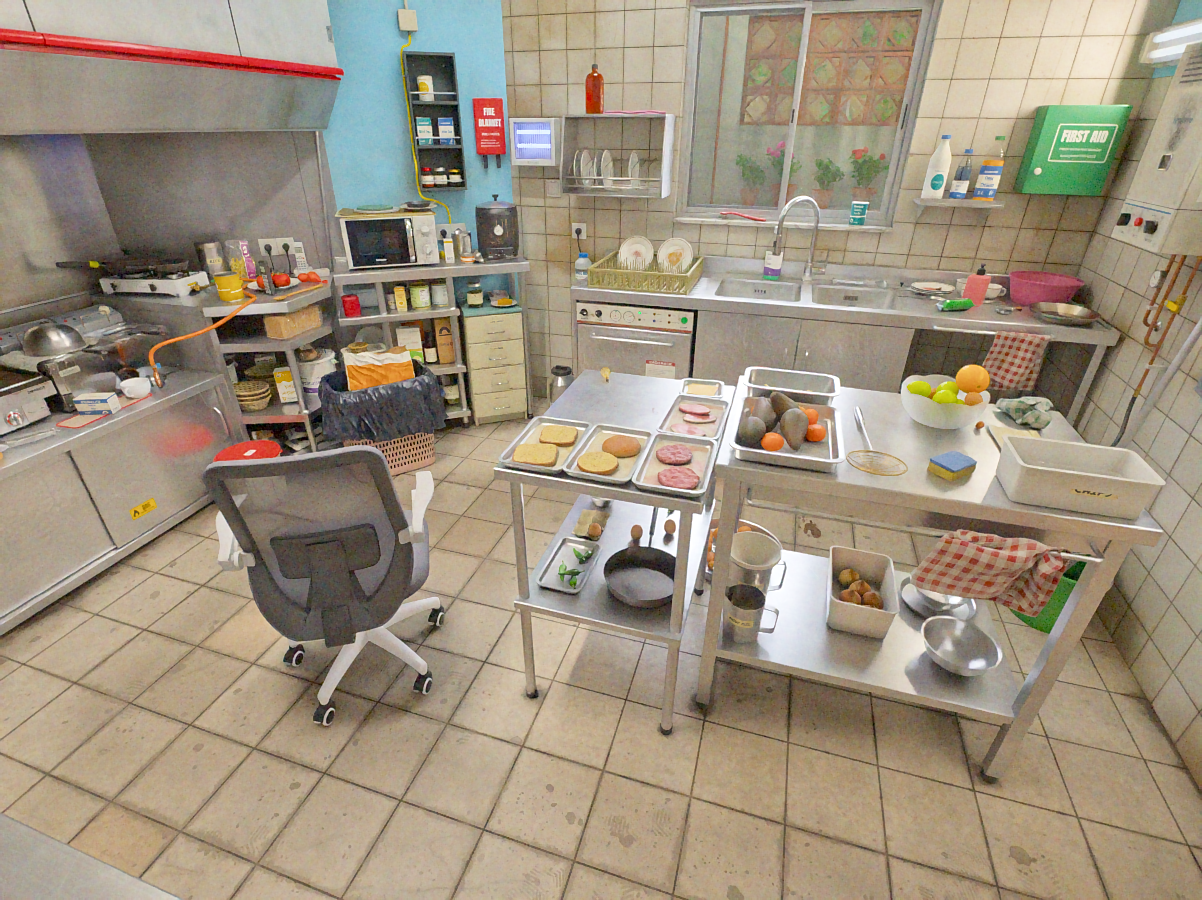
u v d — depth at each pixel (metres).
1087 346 2.571
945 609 1.843
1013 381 2.420
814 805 1.581
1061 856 1.464
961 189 2.634
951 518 1.314
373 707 1.847
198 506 2.758
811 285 2.985
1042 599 1.278
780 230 2.857
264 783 1.629
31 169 2.503
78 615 2.187
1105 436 2.333
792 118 2.862
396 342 3.558
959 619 1.706
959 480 1.332
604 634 2.119
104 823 1.528
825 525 2.703
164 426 2.551
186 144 2.801
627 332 2.939
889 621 1.696
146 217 2.878
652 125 3.009
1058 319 2.365
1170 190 1.783
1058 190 2.524
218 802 1.581
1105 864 1.446
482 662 2.006
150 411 2.454
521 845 1.491
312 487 1.408
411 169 3.166
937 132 2.669
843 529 2.676
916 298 2.767
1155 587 1.917
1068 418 2.523
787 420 1.443
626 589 1.709
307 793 1.605
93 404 2.331
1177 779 1.637
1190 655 1.723
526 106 3.148
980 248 2.826
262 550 1.562
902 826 1.532
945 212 2.802
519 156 3.229
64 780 1.629
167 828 1.520
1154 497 1.990
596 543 1.868
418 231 3.018
